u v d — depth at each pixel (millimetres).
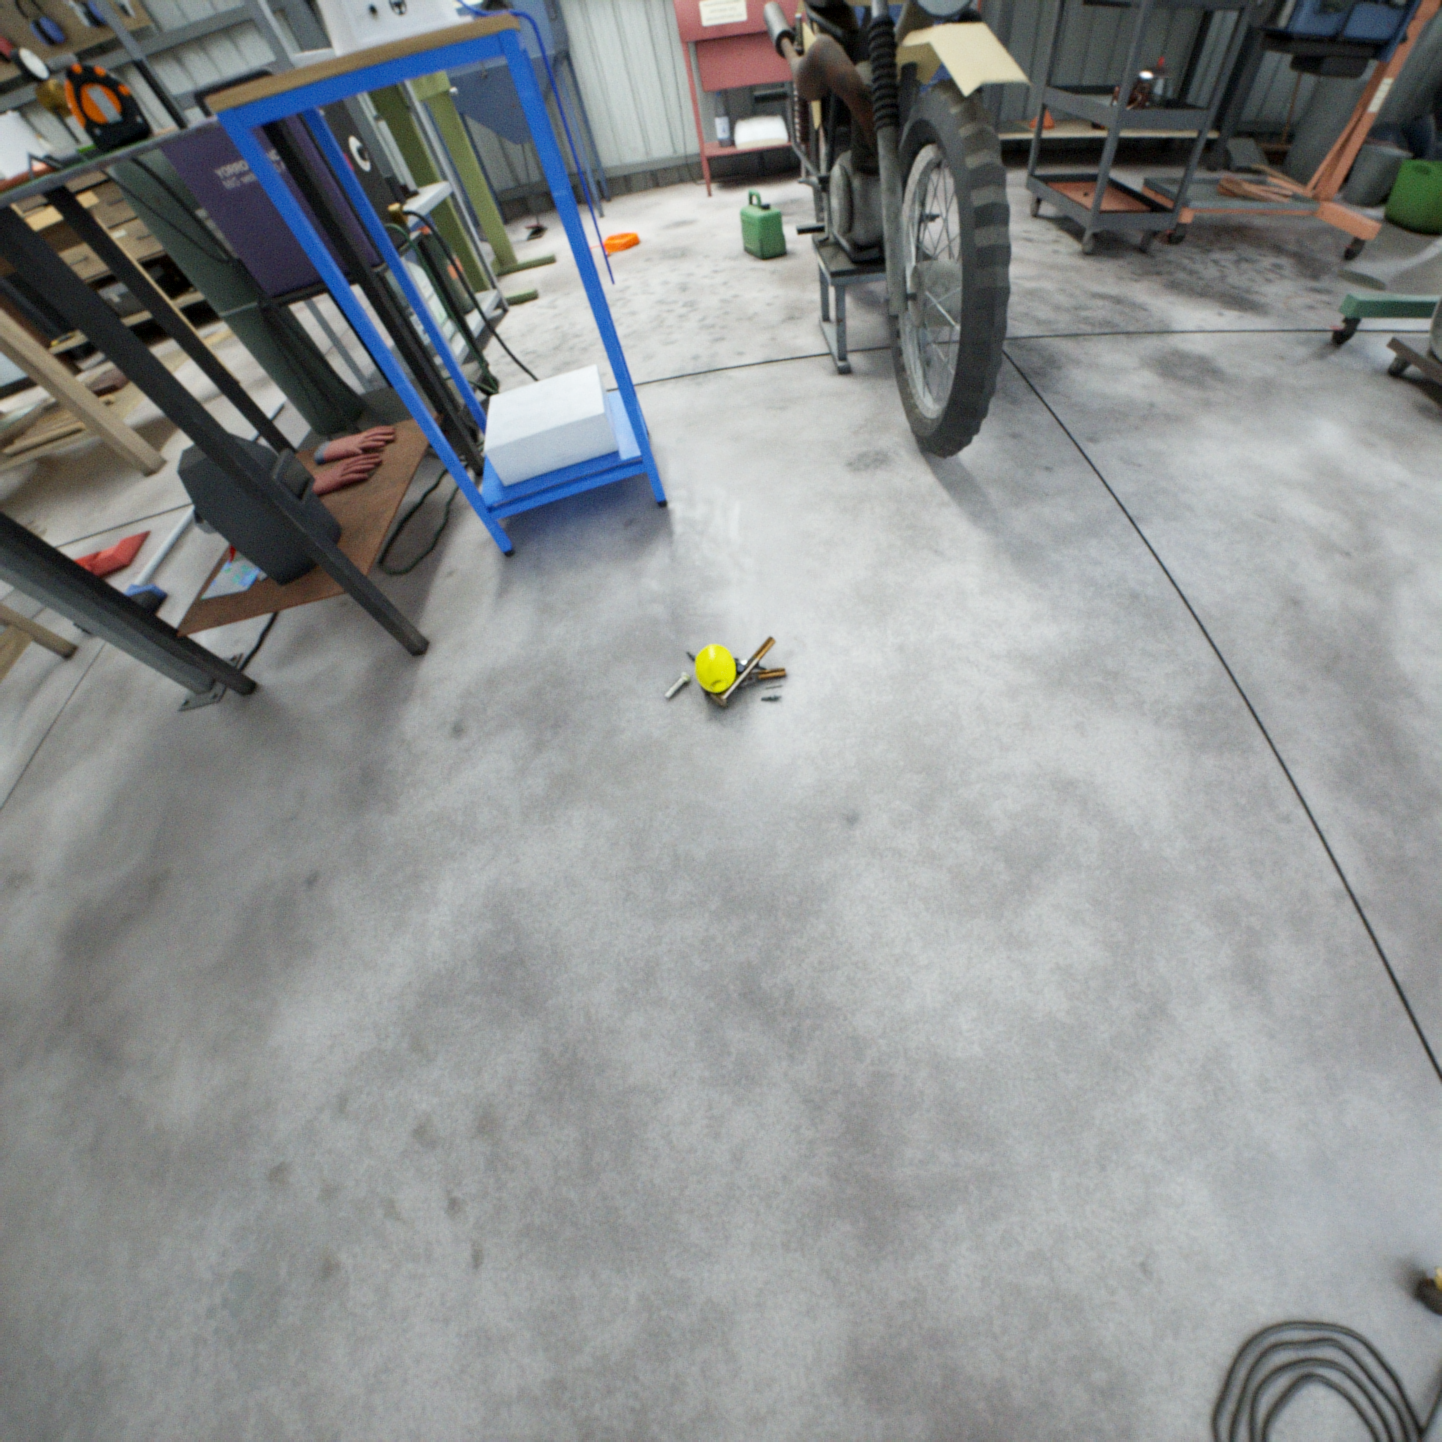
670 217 2757
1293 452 1306
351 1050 759
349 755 1036
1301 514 1182
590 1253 622
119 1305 591
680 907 844
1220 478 1259
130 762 1088
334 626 1237
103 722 1165
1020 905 805
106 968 843
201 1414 533
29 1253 621
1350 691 934
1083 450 1334
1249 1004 703
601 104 2782
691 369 1694
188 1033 780
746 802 921
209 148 898
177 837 974
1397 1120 608
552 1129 698
